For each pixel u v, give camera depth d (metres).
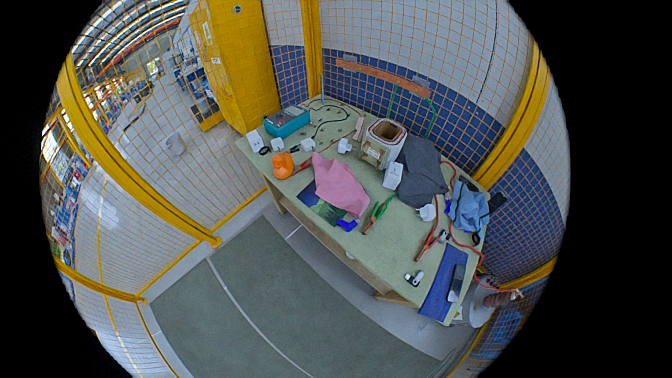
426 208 0.412
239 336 0.697
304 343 0.677
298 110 0.719
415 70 0.566
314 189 0.530
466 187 0.441
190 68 2.566
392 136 0.564
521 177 0.287
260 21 0.948
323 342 0.674
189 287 0.907
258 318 0.801
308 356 0.607
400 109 0.777
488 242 0.583
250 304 0.866
